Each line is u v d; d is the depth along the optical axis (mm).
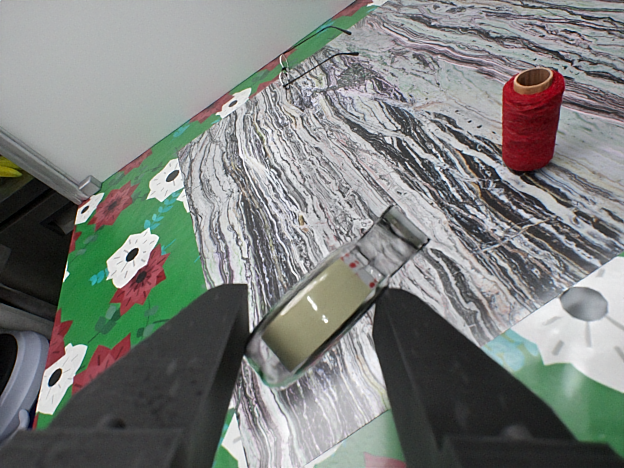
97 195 666
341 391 243
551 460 63
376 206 332
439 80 406
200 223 449
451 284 254
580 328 205
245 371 287
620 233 225
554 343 206
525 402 84
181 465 66
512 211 267
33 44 525
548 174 272
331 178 386
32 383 763
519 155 265
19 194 1078
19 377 752
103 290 457
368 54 521
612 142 265
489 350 219
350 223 334
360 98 458
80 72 570
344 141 417
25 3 494
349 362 253
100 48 561
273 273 339
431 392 86
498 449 65
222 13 599
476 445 66
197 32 602
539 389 196
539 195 265
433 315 119
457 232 277
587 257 225
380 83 458
